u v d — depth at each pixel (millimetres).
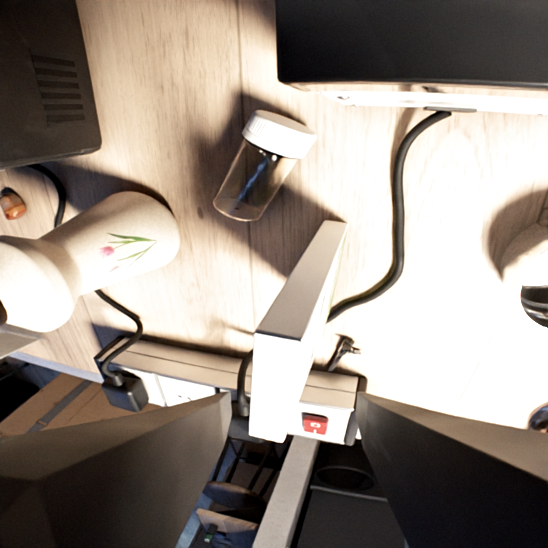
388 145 195
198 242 270
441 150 188
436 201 205
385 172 204
